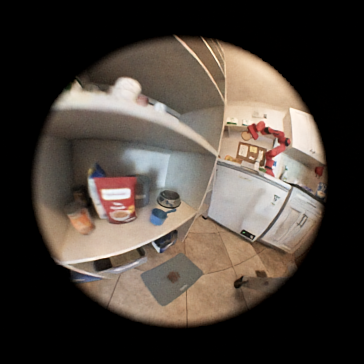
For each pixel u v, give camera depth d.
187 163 0.462
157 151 0.477
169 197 0.504
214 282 0.181
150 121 0.095
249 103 0.552
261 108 0.438
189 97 0.245
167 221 0.309
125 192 0.204
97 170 0.156
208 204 0.883
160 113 0.091
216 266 0.317
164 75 0.103
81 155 0.162
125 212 0.210
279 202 0.299
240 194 0.634
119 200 0.189
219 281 0.180
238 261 0.310
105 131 0.121
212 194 0.879
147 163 0.480
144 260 0.268
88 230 0.100
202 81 0.120
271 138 0.515
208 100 0.234
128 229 0.208
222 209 0.785
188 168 0.460
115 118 0.068
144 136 0.208
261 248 0.342
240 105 0.720
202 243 0.567
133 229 0.217
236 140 1.037
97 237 0.113
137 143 0.363
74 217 0.063
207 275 0.250
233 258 0.358
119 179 0.184
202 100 0.248
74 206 0.081
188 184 0.470
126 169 0.391
